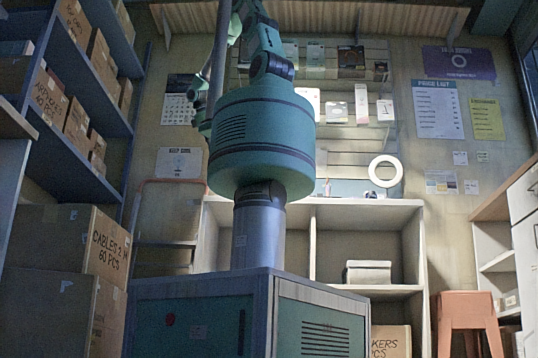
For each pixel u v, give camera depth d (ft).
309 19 9.591
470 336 7.139
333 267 8.014
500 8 8.943
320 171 8.694
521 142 8.776
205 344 3.374
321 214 7.469
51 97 6.272
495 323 6.332
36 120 5.704
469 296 6.507
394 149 8.785
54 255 4.514
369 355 4.323
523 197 6.049
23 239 4.618
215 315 3.409
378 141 8.865
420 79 9.411
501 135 8.839
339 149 8.843
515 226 6.275
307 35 9.988
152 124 9.344
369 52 9.662
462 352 7.385
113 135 9.157
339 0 9.073
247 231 4.313
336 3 9.095
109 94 7.851
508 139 8.815
